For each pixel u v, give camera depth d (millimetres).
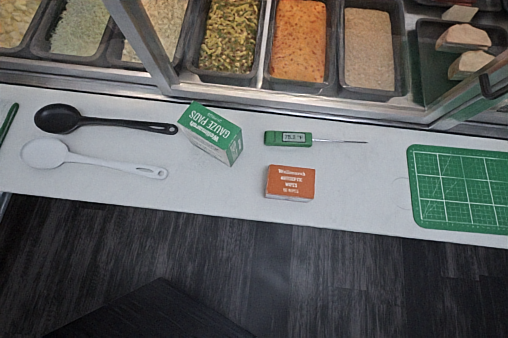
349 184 455
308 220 433
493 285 1061
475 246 1108
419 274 1064
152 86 504
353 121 497
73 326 503
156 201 434
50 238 1060
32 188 434
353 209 441
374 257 1079
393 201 448
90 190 436
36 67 483
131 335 574
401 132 491
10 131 465
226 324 924
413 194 450
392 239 1105
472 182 461
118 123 454
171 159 458
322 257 1072
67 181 440
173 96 499
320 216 436
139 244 1064
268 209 436
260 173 456
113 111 484
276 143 459
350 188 453
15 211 1089
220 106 498
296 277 1045
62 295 996
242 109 500
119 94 497
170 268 1039
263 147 472
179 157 460
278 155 468
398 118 481
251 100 476
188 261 1050
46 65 474
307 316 1002
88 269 1028
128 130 473
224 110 493
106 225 1083
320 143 478
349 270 1060
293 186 389
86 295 999
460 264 1082
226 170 455
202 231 1089
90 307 986
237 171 456
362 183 456
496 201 452
